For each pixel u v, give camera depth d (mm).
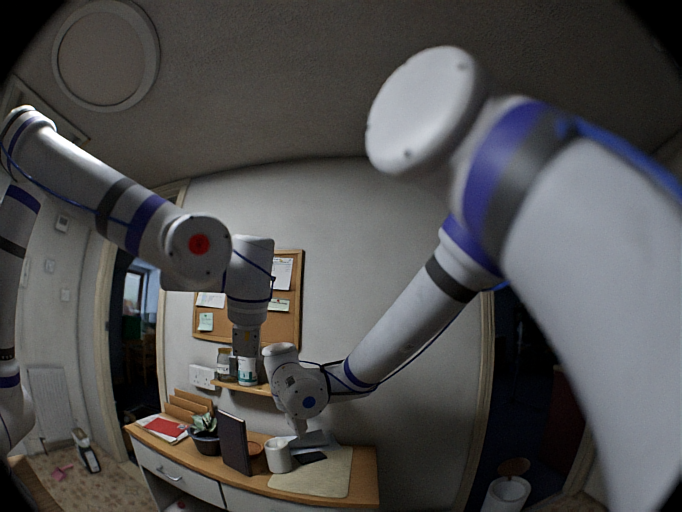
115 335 2155
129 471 682
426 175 148
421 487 642
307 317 823
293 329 808
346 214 888
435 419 709
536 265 87
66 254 852
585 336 60
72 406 664
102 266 989
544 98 423
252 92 561
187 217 252
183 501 502
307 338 809
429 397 730
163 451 422
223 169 983
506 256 111
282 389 448
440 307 324
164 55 306
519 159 84
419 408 725
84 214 169
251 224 917
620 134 340
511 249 104
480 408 684
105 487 384
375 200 890
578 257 62
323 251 866
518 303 4400
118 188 194
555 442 918
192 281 255
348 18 323
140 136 607
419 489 641
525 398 2365
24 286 419
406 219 865
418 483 649
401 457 686
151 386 2422
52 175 111
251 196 945
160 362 816
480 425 671
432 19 294
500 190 98
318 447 641
